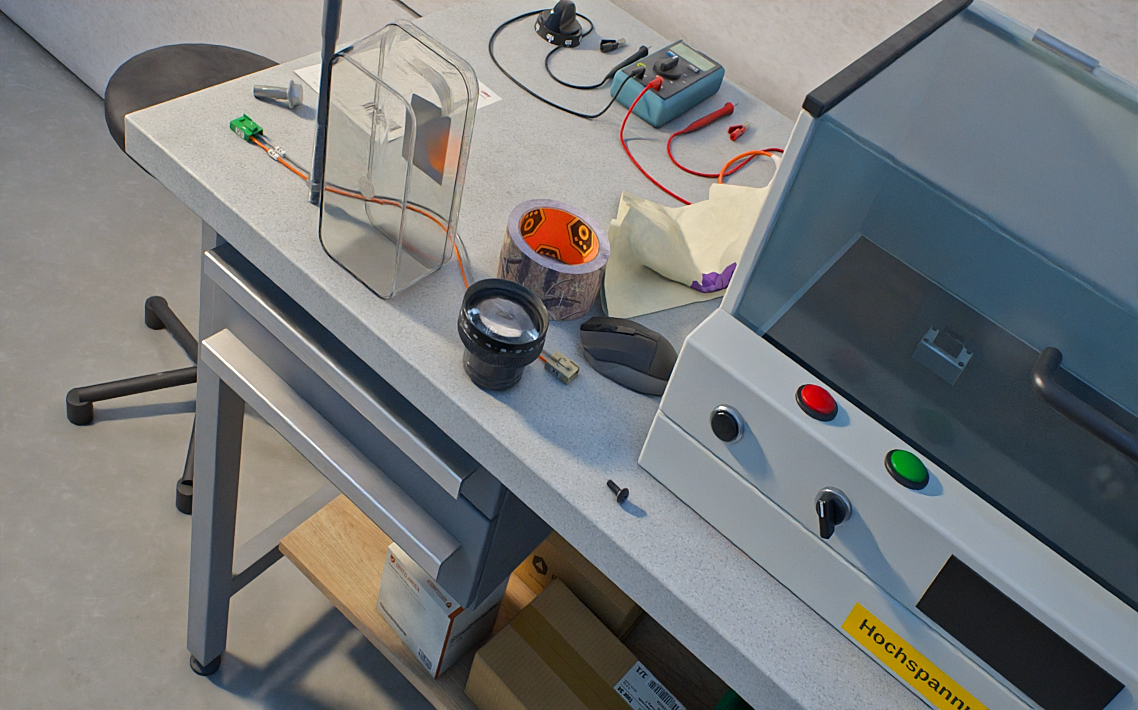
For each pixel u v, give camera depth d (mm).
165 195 2403
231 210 1006
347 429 1106
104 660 1623
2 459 1817
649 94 1322
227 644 1693
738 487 853
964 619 768
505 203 1135
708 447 857
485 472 991
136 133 1055
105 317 2101
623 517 868
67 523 1766
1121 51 1221
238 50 1754
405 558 1478
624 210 1186
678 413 863
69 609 1664
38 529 1744
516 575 1678
